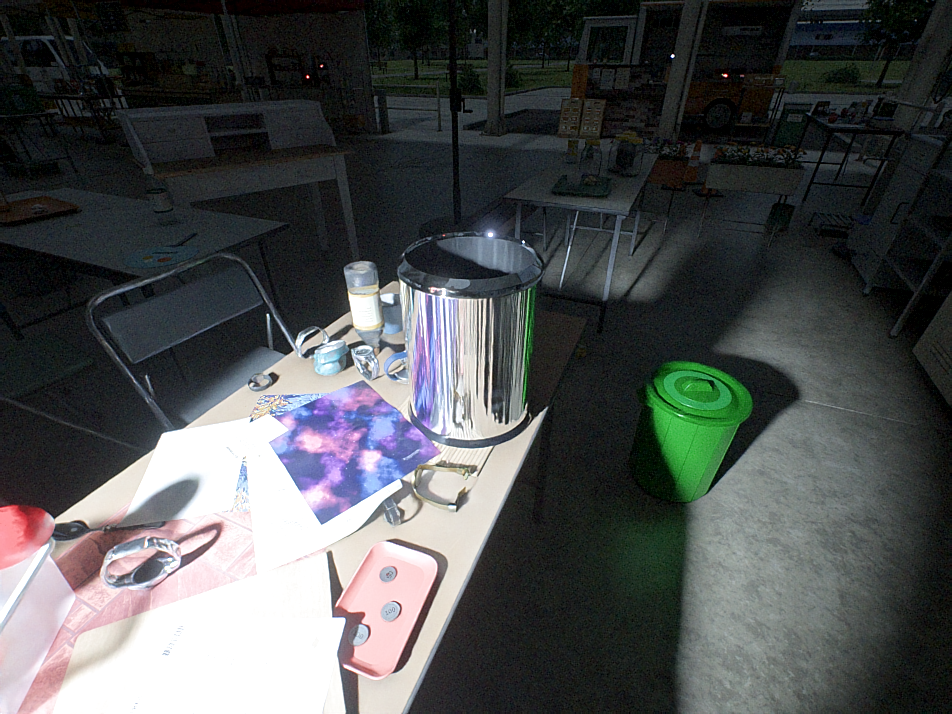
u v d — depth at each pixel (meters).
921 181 2.538
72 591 0.549
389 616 0.531
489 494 0.685
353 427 0.802
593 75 7.906
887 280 2.824
